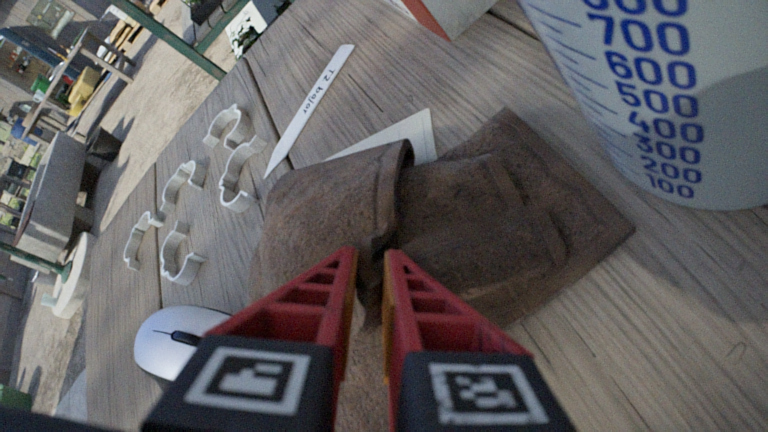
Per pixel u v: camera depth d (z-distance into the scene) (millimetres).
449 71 224
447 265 136
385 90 248
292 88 314
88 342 372
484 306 150
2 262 4447
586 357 132
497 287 138
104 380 322
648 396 116
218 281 270
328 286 94
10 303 4218
